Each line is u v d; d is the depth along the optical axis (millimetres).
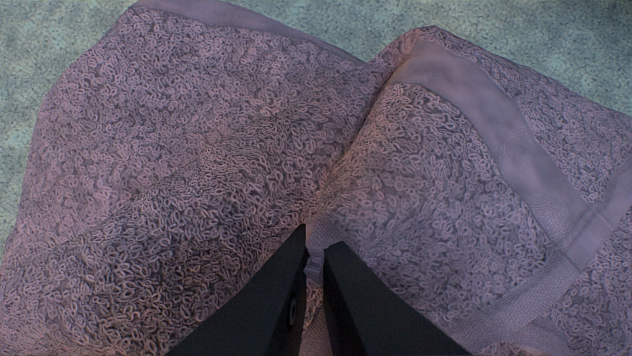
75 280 120
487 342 120
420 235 123
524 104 137
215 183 131
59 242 154
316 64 166
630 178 141
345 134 142
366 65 158
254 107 158
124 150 151
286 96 158
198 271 125
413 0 202
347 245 110
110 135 152
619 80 188
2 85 191
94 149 151
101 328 119
